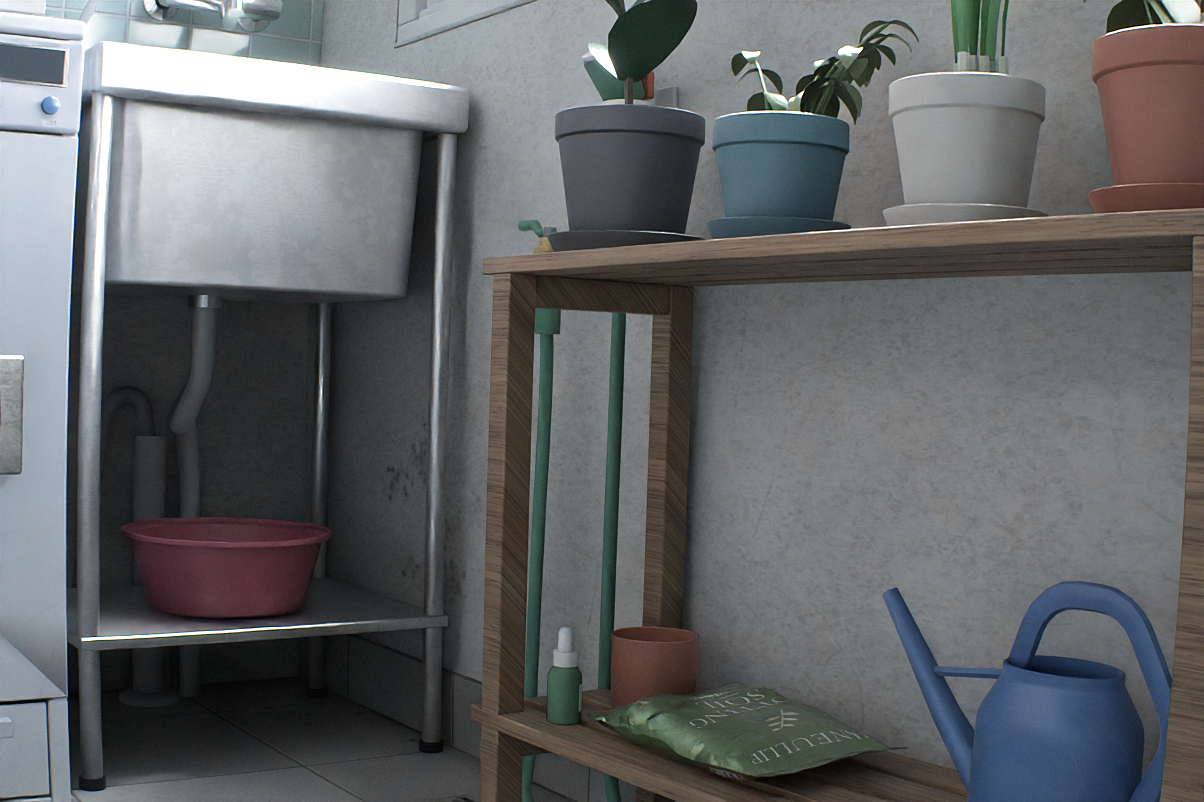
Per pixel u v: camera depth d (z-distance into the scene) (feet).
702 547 4.857
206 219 5.438
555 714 4.335
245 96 5.374
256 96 5.401
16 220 4.632
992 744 3.152
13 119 4.593
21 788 4.693
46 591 4.738
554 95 5.594
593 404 5.364
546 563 5.599
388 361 6.650
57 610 4.762
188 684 6.747
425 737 6.016
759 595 4.626
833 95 3.961
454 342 6.174
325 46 7.280
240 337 7.146
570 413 5.481
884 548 4.195
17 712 4.685
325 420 6.897
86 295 5.108
